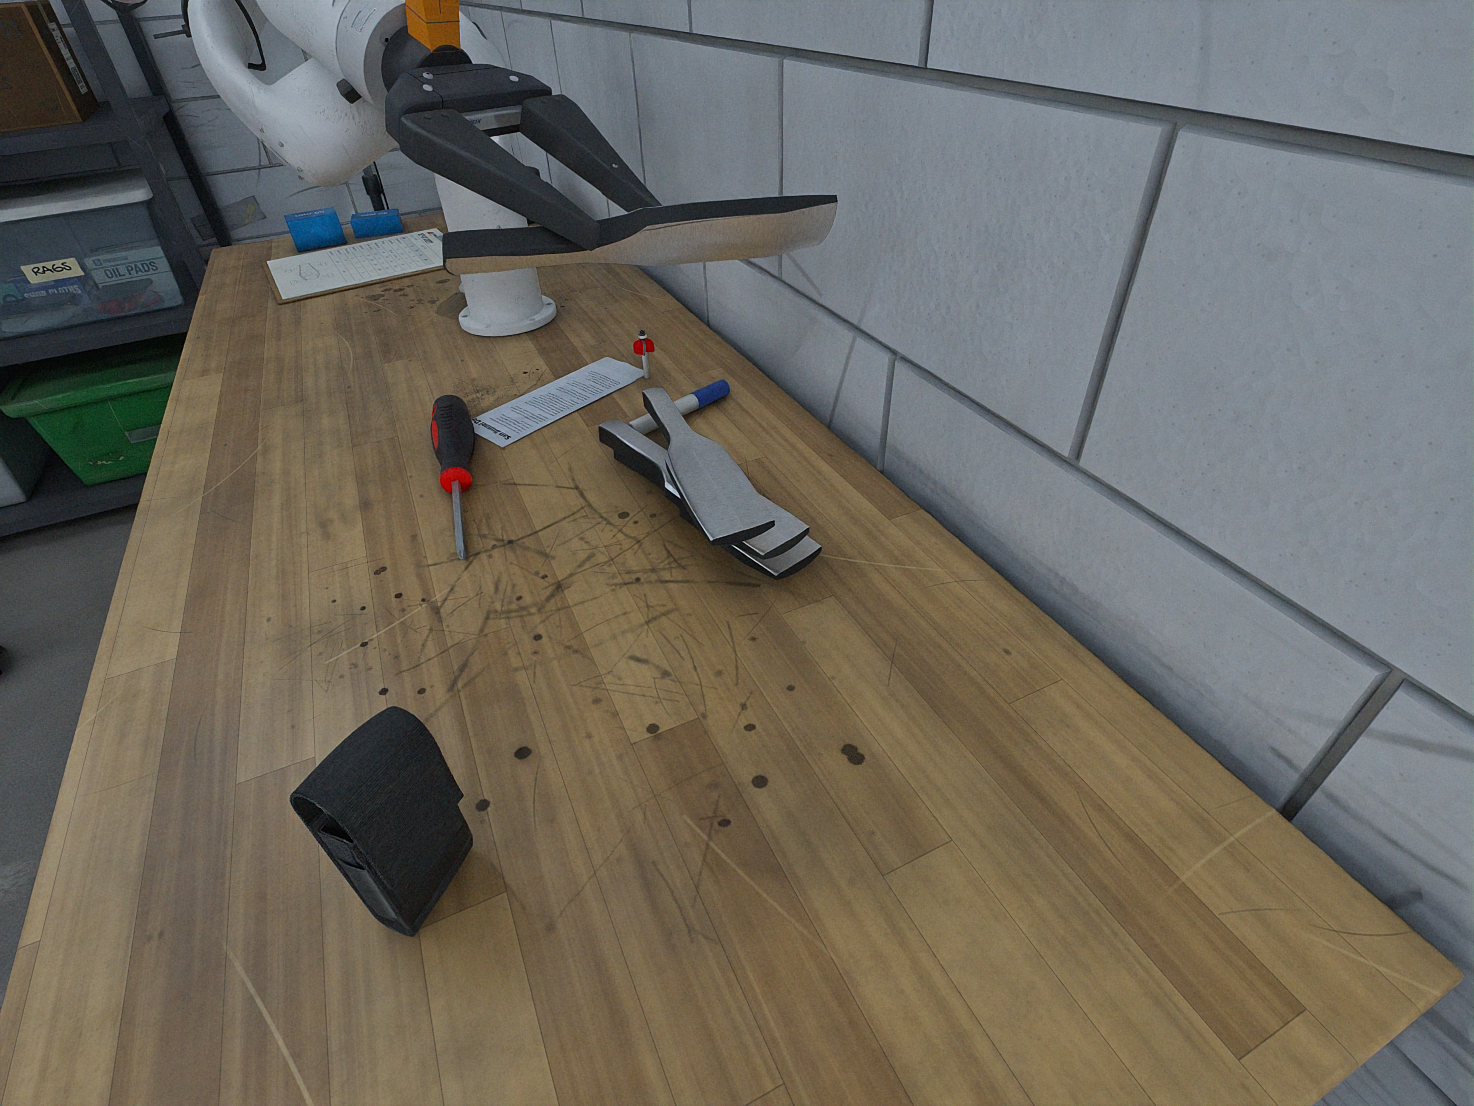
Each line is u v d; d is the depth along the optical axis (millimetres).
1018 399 504
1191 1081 303
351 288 1092
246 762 444
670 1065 315
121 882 387
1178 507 416
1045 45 404
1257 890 363
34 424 2027
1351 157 297
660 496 646
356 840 295
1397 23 268
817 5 572
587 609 538
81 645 1815
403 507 648
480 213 854
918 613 523
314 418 783
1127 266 403
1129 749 429
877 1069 311
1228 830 388
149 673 504
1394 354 301
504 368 860
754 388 798
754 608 533
